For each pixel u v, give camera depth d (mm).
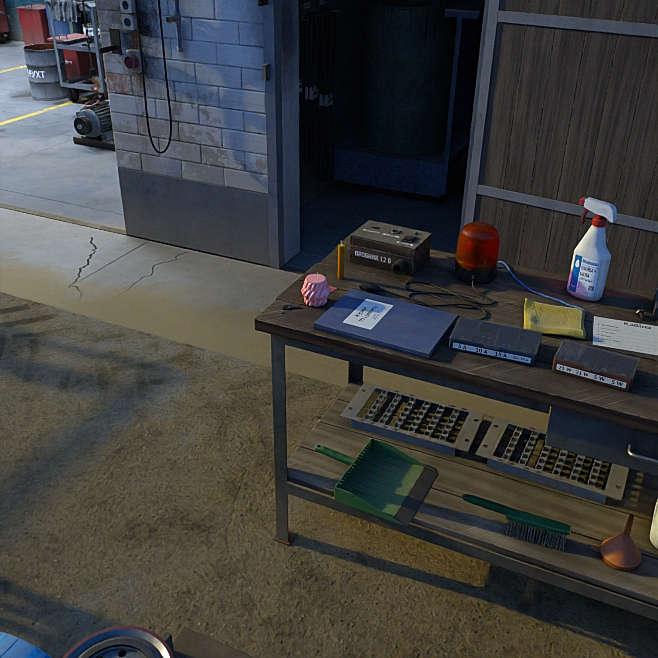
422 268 2149
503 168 3061
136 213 4191
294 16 3488
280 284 3781
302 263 4000
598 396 1607
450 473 2163
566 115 2834
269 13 3313
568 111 2824
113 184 5039
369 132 4788
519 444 2283
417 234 2146
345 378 3051
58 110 6724
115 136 4007
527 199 3053
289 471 2161
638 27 2572
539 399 1632
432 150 4773
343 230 4404
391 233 2150
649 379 1667
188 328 3383
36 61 6864
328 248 4176
